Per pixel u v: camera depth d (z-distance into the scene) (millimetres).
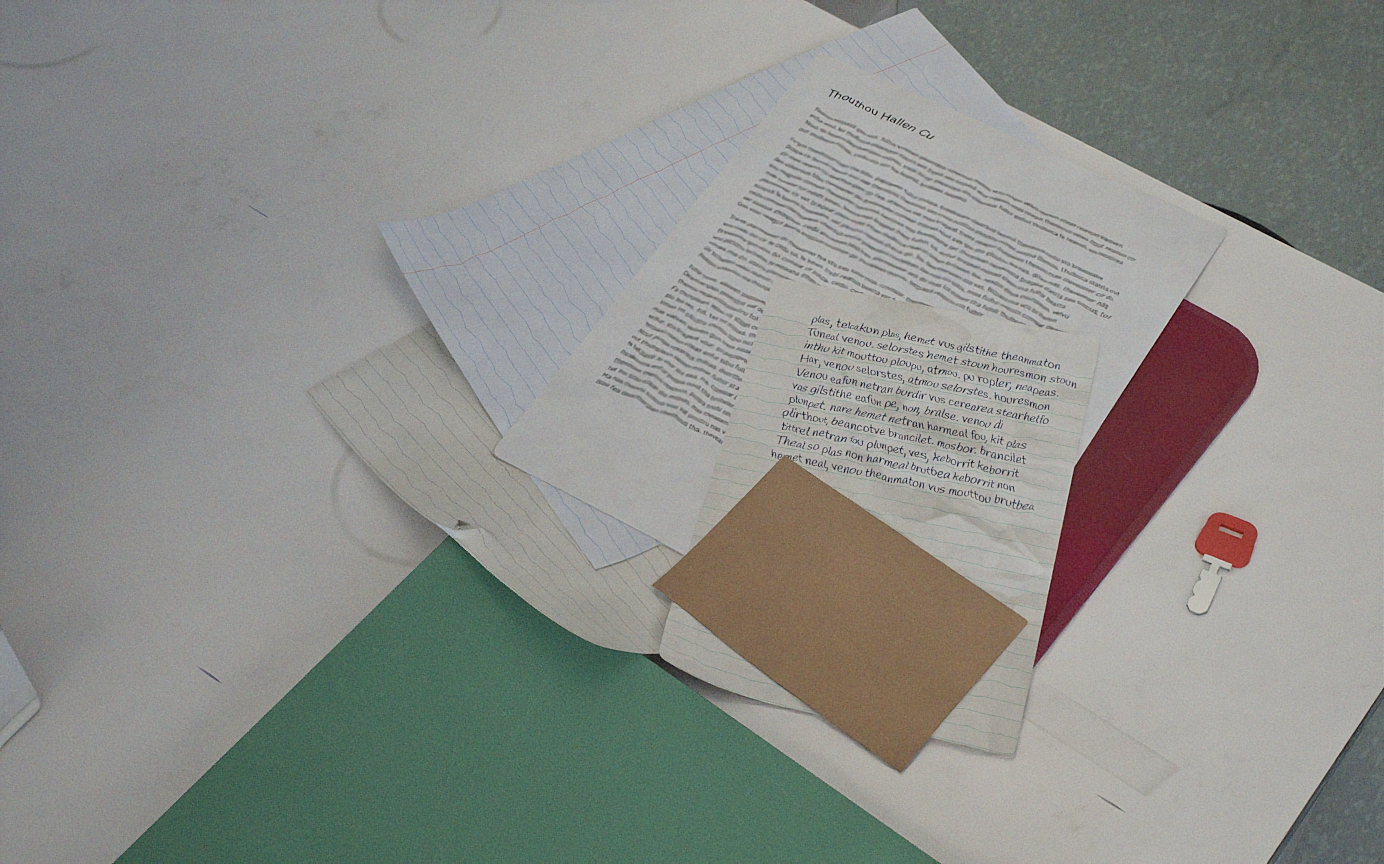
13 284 1040
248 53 1119
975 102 1092
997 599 935
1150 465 972
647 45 1118
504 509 956
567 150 1081
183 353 1017
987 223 1046
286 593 946
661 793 868
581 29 1125
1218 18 2369
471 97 1101
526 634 908
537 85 1105
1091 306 1018
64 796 896
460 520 945
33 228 1058
